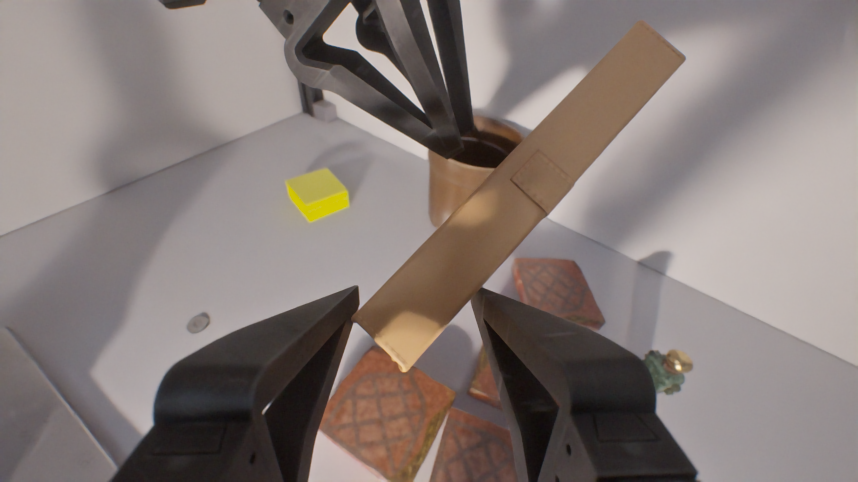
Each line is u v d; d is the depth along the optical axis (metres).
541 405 0.102
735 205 0.450
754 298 0.507
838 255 0.420
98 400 0.342
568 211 0.597
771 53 0.352
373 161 0.691
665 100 0.425
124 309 0.412
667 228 0.518
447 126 0.139
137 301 0.421
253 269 0.474
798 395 0.440
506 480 0.314
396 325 0.121
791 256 0.448
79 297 0.415
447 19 0.145
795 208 0.416
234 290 0.448
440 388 0.365
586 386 0.069
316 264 0.493
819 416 0.424
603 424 0.067
